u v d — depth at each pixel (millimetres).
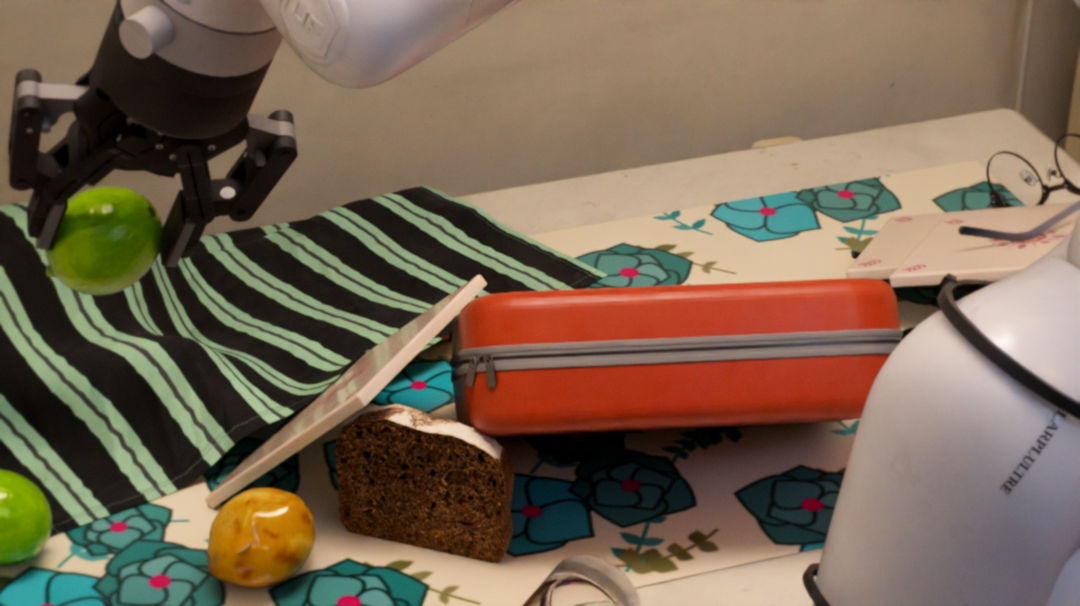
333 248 1750
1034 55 2071
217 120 1135
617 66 1931
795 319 1408
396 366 1428
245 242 1754
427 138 1903
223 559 1401
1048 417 829
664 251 1767
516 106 1917
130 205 1228
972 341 840
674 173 1871
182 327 1639
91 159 1171
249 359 1605
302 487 1513
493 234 1781
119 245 1221
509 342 1394
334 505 1497
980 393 837
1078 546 860
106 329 1569
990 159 1776
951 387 845
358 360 1573
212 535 1410
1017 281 876
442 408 1590
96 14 1756
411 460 1429
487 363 1396
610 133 1960
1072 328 846
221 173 1854
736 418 1407
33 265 1583
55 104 1154
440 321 1470
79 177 1178
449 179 1928
